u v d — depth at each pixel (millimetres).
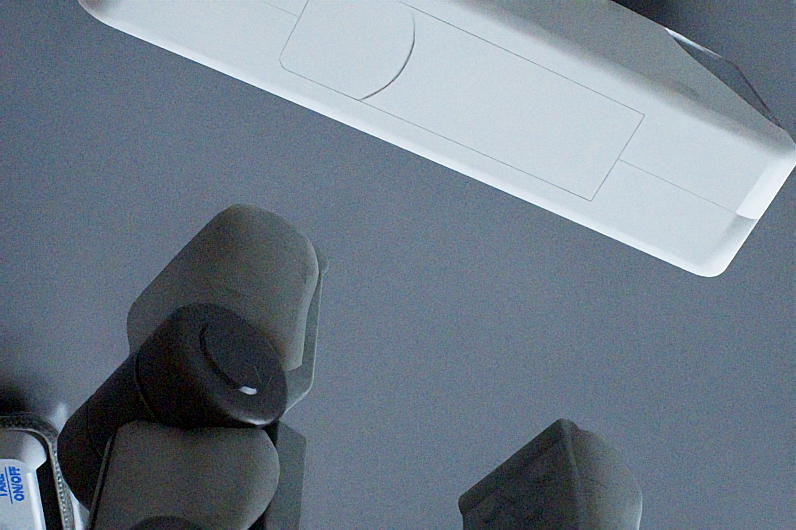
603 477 155
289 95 213
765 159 225
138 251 278
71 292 281
